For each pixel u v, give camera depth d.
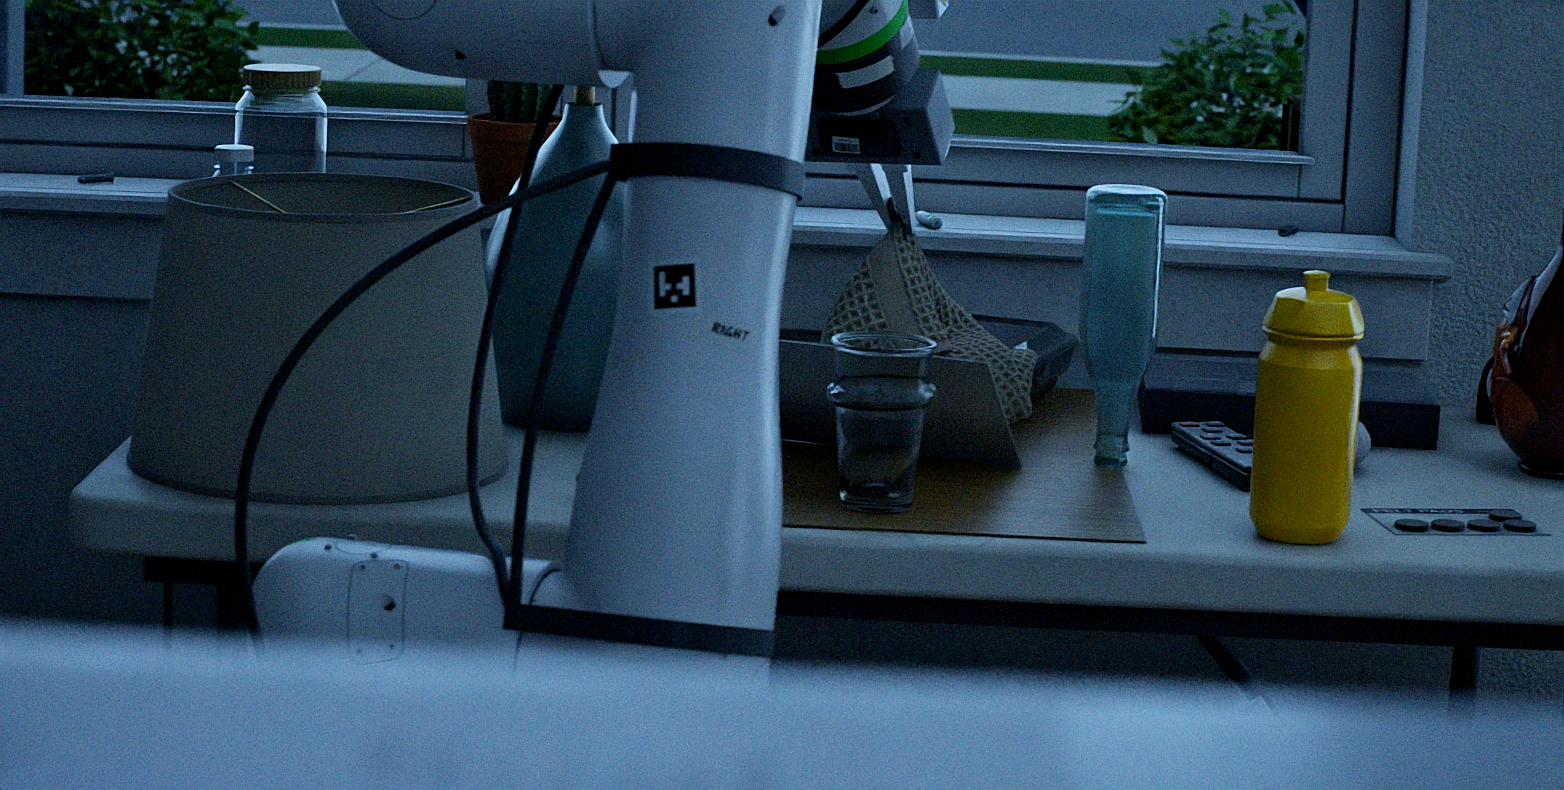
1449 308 2.856
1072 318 2.855
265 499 2.296
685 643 1.848
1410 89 2.880
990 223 2.898
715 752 0.324
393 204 2.504
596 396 2.562
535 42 1.912
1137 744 0.336
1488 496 2.485
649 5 1.893
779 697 0.344
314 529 2.284
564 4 1.895
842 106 2.414
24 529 2.939
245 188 2.483
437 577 1.897
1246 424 2.660
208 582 2.348
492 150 2.847
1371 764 0.331
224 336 2.302
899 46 2.400
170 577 2.348
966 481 2.452
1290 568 2.265
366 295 2.298
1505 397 2.552
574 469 2.446
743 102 1.878
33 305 2.899
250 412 2.297
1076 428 2.665
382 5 1.923
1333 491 2.293
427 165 2.959
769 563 1.885
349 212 2.514
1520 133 2.824
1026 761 0.325
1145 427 2.668
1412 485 2.513
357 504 2.303
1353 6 2.909
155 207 2.848
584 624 1.855
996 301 2.855
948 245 2.831
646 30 1.900
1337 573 2.264
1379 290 2.841
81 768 0.304
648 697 0.342
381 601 1.892
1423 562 2.268
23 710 0.326
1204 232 2.904
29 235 2.873
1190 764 0.329
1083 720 0.343
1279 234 2.901
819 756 0.324
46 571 2.945
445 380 2.340
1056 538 2.289
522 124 2.834
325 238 2.288
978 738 0.332
